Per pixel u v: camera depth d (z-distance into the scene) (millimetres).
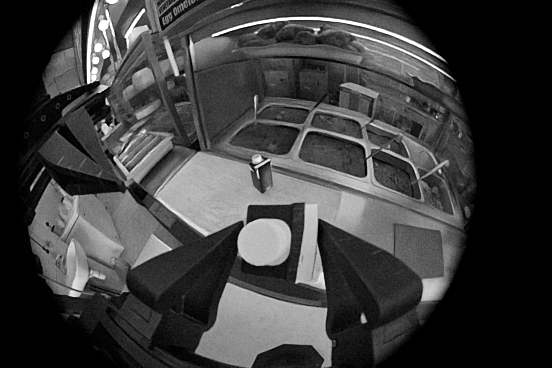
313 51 261
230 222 411
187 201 491
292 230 79
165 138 665
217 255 64
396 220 268
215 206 458
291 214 83
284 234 77
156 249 480
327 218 356
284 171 503
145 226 1459
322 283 246
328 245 60
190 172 593
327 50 235
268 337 224
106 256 961
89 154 51
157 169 669
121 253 1205
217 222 418
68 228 539
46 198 485
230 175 536
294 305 288
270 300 315
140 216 1578
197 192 511
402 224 246
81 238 680
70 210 676
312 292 779
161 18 204
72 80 1307
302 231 75
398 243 219
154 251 474
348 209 355
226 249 73
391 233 252
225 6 191
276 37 307
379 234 269
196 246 62
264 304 309
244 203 446
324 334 185
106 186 63
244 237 76
